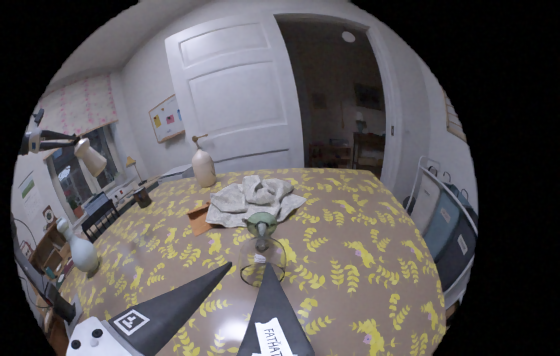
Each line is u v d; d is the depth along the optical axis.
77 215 0.835
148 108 1.133
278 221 0.378
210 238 0.393
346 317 0.153
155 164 1.627
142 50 0.583
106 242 0.501
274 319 0.060
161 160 1.556
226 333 0.183
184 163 1.489
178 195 0.732
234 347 0.161
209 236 0.401
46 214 0.340
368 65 0.835
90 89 0.490
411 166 0.651
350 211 0.354
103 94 0.718
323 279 0.227
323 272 0.238
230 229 0.408
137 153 1.550
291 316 0.061
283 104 0.807
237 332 0.183
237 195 0.495
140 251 0.400
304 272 0.251
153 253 0.382
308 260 0.271
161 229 0.486
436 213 0.328
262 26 0.395
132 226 0.566
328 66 1.257
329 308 0.179
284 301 0.077
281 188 0.442
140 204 0.698
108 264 0.364
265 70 0.659
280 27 0.773
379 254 0.217
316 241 0.305
